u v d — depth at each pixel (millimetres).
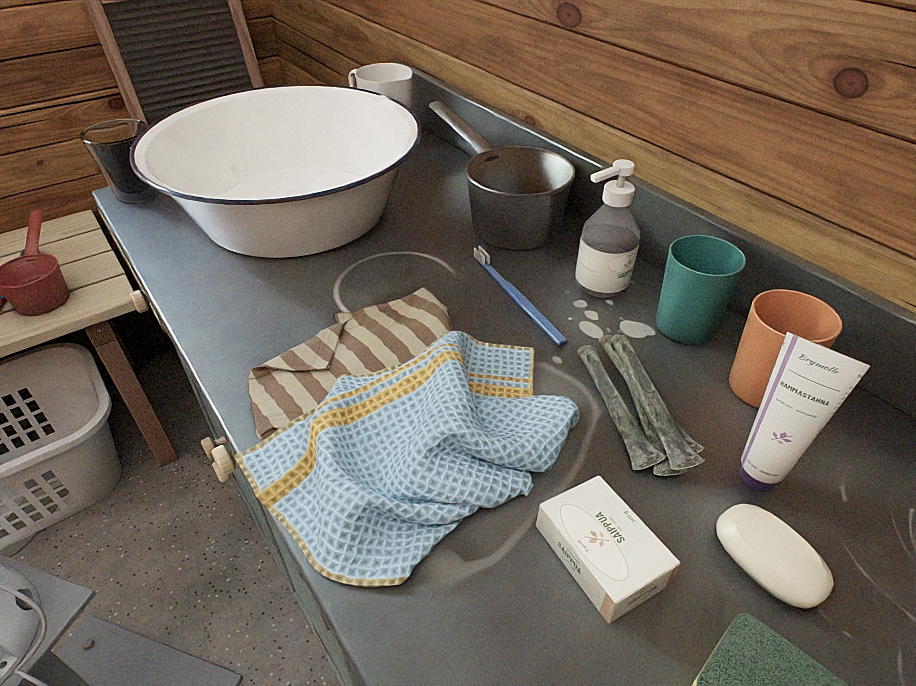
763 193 635
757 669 379
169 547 1367
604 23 706
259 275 753
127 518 1423
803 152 579
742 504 486
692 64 637
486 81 923
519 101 880
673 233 721
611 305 706
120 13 1289
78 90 1356
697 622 433
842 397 432
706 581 456
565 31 763
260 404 588
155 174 757
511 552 474
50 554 1355
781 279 630
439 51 1000
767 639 392
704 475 528
